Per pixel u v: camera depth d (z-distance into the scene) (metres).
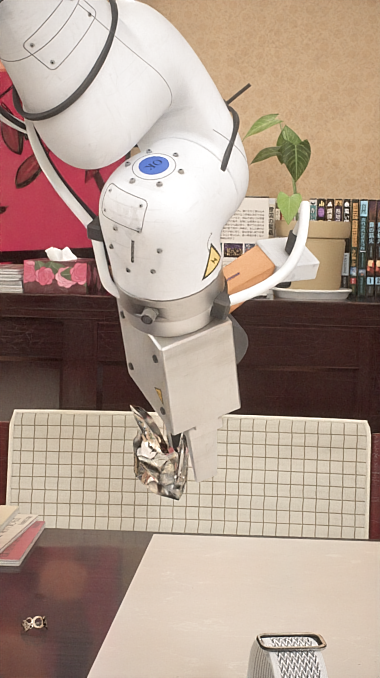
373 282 3.356
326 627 1.270
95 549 1.545
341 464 1.902
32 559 1.495
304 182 3.524
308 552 1.548
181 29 3.523
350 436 1.904
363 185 3.513
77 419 1.933
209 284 1.176
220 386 1.233
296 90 3.511
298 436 1.913
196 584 1.405
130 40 1.101
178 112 1.162
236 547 1.563
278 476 1.909
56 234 3.500
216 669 1.147
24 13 1.056
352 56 3.496
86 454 1.926
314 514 1.900
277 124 3.520
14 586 1.388
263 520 1.906
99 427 1.931
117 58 1.087
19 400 3.242
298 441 1.912
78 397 3.193
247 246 3.227
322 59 3.502
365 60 3.494
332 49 3.498
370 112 3.501
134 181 1.129
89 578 1.424
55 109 1.079
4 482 1.940
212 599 1.353
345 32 3.493
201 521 1.913
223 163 1.162
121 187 1.132
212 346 1.205
